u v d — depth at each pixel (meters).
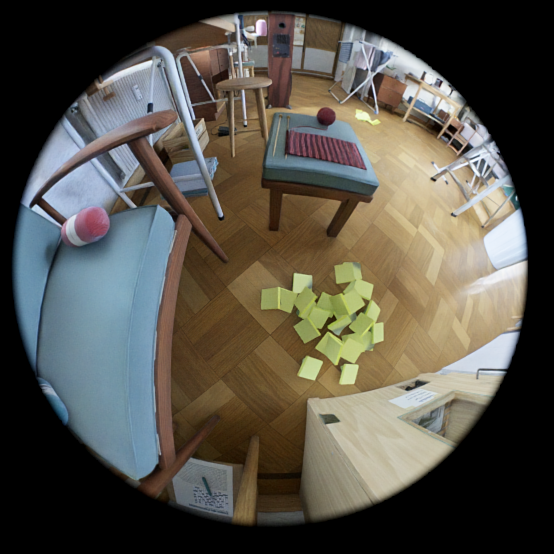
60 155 0.285
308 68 2.245
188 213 0.360
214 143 1.017
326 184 0.430
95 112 0.314
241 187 0.832
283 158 0.409
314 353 0.560
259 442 0.432
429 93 1.135
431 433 0.138
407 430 0.180
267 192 0.819
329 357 0.510
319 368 0.531
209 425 0.389
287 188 0.460
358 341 0.536
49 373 0.138
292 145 0.430
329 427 0.271
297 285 0.631
